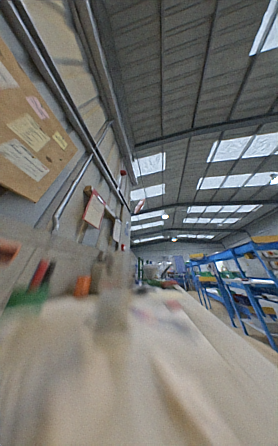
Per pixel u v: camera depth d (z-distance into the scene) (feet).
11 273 1.170
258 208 26.234
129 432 0.254
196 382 0.368
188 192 24.676
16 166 1.280
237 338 0.609
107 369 0.370
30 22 1.746
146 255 56.857
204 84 10.639
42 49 1.957
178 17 7.701
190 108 12.163
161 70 9.603
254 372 0.403
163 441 0.240
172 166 18.593
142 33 8.043
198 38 8.529
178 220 38.094
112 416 0.283
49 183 1.665
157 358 0.472
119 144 6.268
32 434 0.252
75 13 3.099
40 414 0.288
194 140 15.192
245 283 5.545
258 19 7.800
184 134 12.991
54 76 2.226
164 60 9.189
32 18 1.905
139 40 8.267
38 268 0.764
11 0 1.594
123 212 5.418
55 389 0.325
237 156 16.479
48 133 1.740
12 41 1.563
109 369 0.371
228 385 0.357
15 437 0.239
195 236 50.775
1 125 1.187
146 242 59.856
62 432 0.231
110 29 7.572
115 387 0.354
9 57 1.328
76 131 2.746
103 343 0.568
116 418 0.279
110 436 0.248
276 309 9.601
